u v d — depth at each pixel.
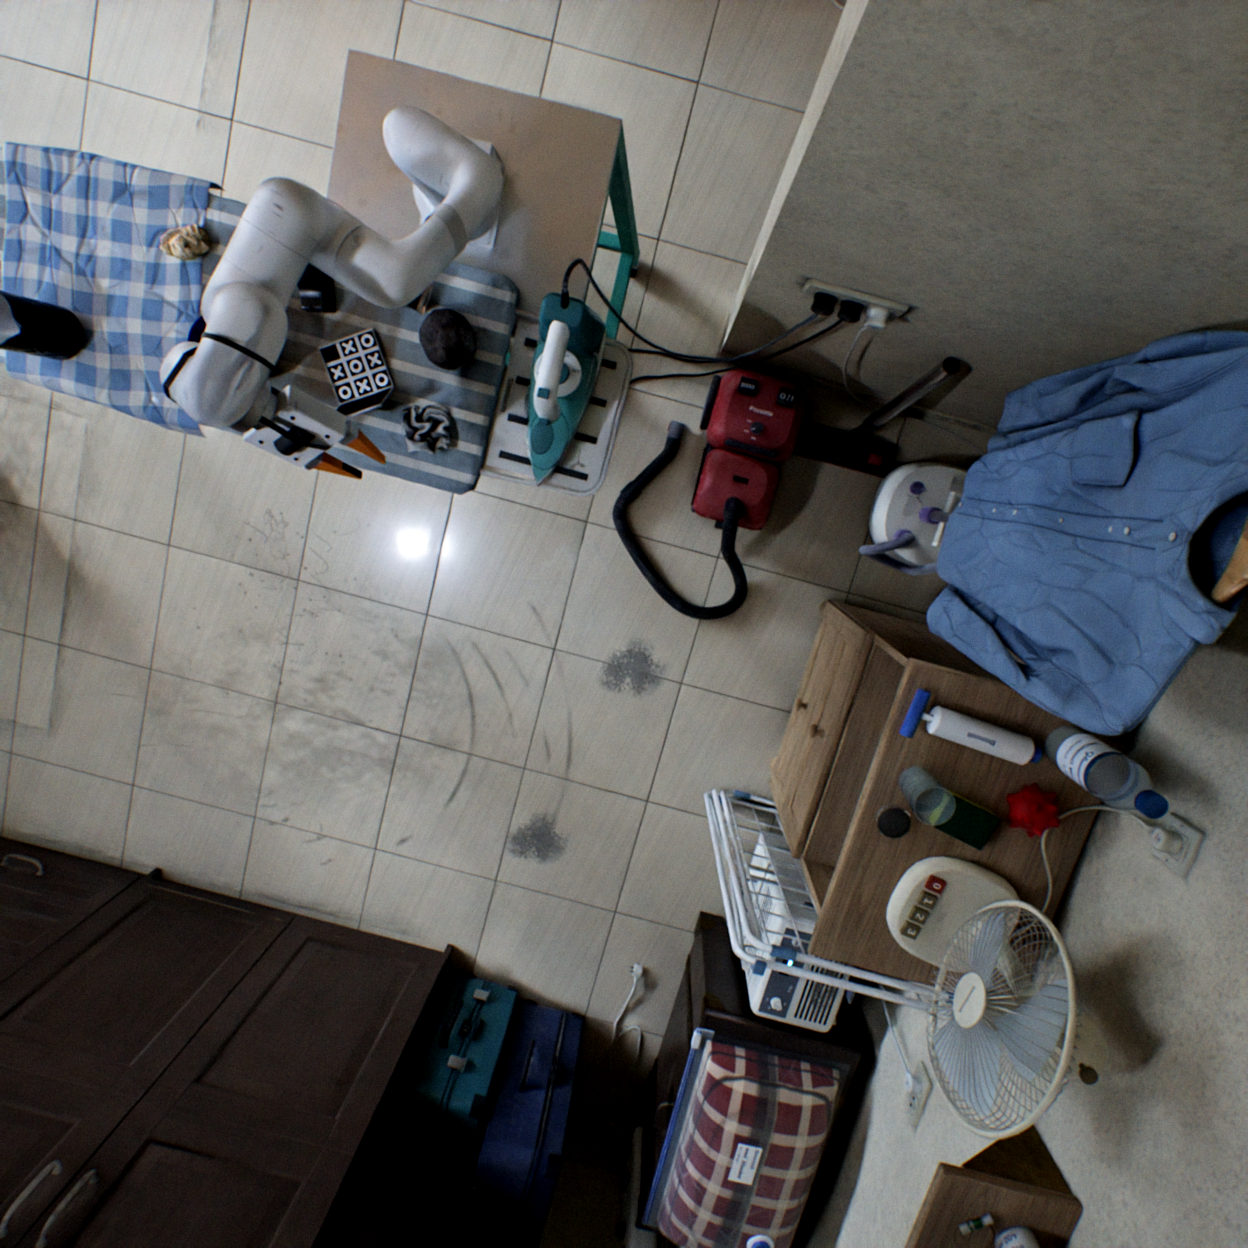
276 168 2.069
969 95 0.610
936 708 1.339
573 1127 2.600
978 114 0.633
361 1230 2.134
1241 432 0.767
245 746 2.381
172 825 2.439
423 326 1.220
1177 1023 1.118
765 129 2.013
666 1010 2.505
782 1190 1.869
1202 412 0.836
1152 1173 1.091
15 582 2.307
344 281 0.959
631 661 2.289
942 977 1.289
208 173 2.076
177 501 2.245
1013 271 0.947
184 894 2.348
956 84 0.600
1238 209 0.669
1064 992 1.039
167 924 2.211
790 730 2.152
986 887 1.380
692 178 2.040
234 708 2.359
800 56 1.978
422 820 2.408
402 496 2.221
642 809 2.378
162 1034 1.857
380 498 2.225
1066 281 0.933
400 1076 2.075
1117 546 0.962
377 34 2.001
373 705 2.342
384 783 2.389
